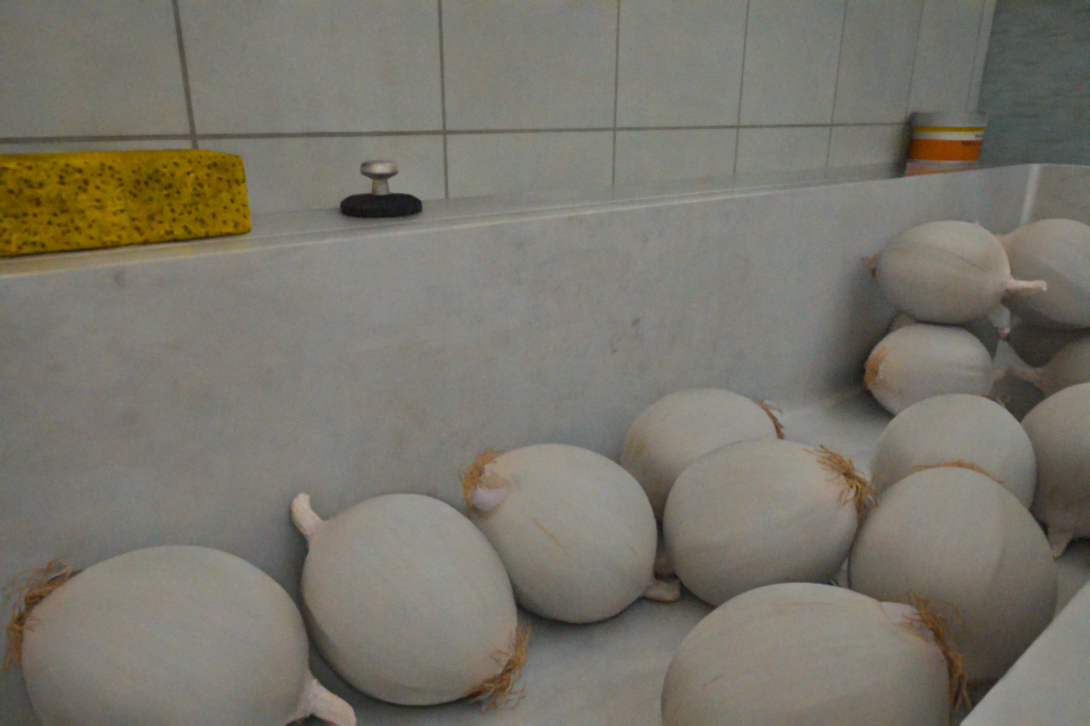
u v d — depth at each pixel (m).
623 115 0.566
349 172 0.440
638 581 0.338
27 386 0.267
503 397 0.408
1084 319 0.551
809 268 0.574
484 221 0.382
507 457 0.347
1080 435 0.407
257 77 0.395
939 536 0.301
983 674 0.297
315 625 0.291
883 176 0.647
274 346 0.321
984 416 0.395
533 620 0.362
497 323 0.395
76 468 0.283
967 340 0.555
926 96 0.850
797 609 0.242
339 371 0.343
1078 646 0.081
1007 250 0.568
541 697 0.315
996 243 0.545
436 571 0.284
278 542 0.342
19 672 0.285
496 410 0.407
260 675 0.255
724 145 0.648
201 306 0.299
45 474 0.277
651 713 0.307
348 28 0.419
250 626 0.258
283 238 0.330
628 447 0.427
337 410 0.346
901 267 0.563
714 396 0.424
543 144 0.525
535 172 0.527
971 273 0.534
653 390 0.487
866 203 0.607
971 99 0.922
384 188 0.403
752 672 0.230
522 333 0.407
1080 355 0.550
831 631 0.233
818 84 0.713
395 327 0.356
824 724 0.218
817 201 0.561
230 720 0.246
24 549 0.277
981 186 0.739
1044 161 0.892
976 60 0.905
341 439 0.351
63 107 0.345
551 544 0.321
